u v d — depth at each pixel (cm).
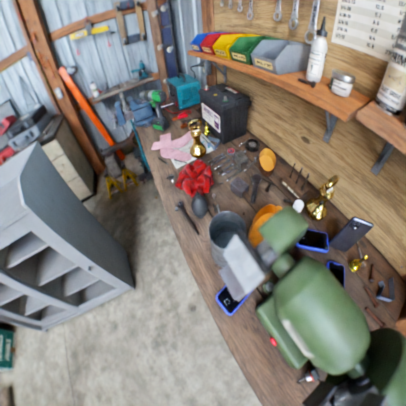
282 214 28.4
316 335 18.8
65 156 137.0
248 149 81.1
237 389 72.1
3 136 102.5
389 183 34.6
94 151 195.5
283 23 47.2
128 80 181.5
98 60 155.3
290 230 26.1
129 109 100.5
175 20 130.9
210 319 104.0
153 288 119.8
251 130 90.4
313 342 18.8
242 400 67.1
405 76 18.5
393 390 7.9
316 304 20.6
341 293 20.9
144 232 154.0
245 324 36.3
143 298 114.3
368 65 30.2
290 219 27.7
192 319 104.4
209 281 44.5
